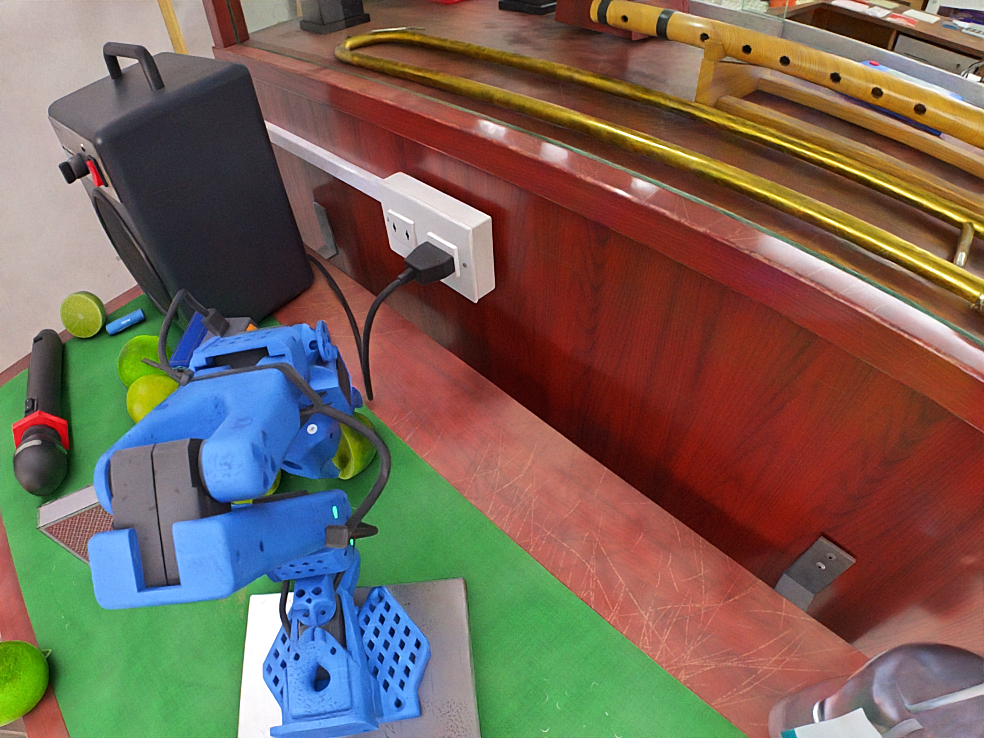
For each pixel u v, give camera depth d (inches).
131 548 5.68
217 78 15.58
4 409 19.63
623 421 18.03
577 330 17.03
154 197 15.72
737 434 14.36
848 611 14.76
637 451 18.43
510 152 14.30
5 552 15.18
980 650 11.47
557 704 12.67
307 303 23.28
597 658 13.42
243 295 20.52
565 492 16.80
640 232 12.70
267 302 21.68
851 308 9.76
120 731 11.79
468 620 13.90
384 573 15.16
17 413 19.46
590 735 12.13
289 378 9.13
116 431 18.77
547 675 13.18
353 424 9.51
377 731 11.78
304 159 23.53
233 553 5.91
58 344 21.03
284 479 17.34
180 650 13.47
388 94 17.35
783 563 15.90
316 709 9.76
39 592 14.31
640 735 12.05
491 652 13.62
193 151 16.08
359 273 27.63
